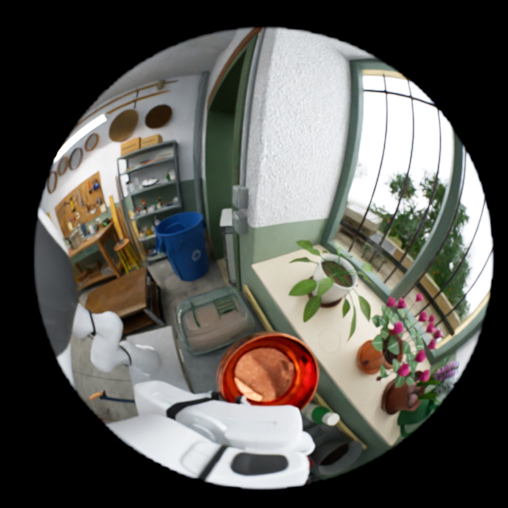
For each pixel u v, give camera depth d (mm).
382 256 1939
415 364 84
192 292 1505
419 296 163
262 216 423
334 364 252
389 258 443
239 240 603
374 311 381
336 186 498
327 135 307
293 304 412
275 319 462
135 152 715
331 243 656
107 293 731
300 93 168
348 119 267
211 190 1340
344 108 224
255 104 200
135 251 1621
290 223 506
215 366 366
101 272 1031
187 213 1551
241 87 185
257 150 281
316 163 377
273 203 411
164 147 1063
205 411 64
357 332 323
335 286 325
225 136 989
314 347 299
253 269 533
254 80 137
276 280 488
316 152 345
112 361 132
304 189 431
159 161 1003
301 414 218
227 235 1048
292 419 60
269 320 524
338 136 322
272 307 457
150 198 1448
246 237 509
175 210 1823
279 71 95
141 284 964
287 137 276
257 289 552
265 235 482
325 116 247
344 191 480
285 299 425
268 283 474
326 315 381
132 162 912
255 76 124
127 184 927
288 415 68
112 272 1187
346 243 2885
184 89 515
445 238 150
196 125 1045
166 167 1315
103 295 689
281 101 184
